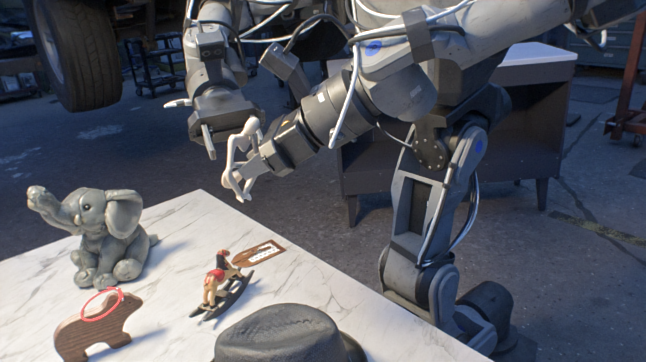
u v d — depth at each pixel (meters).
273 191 3.209
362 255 2.396
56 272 1.102
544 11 0.497
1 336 0.906
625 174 2.994
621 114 3.365
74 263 1.049
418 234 1.176
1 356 0.855
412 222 1.183
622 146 3.418
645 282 2.020
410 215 1.184
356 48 0.573
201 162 3.854
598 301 1.936
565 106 2.366
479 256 2.301
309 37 3.226
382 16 0.832
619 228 2.425
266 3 0.990
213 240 1.177
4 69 3.011
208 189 3.333
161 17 3.333
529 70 2.280
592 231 2.420
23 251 2.732
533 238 2.407
